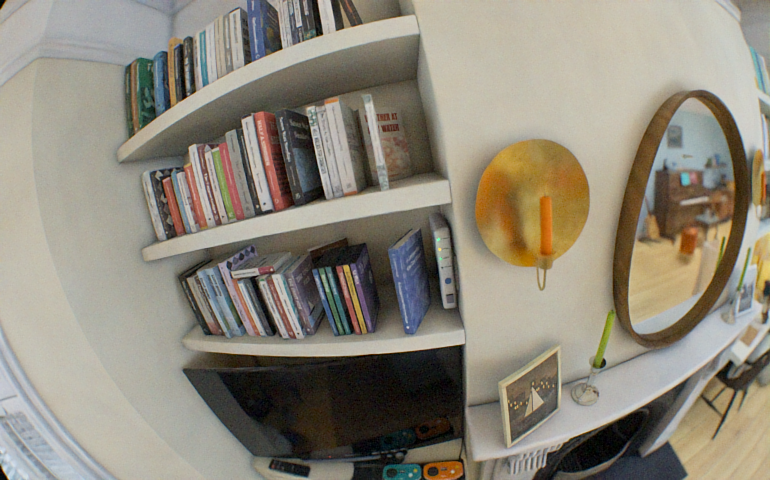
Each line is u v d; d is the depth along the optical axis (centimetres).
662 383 40.3
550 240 38.8
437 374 63.8
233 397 62.5
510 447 45.8
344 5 38.8
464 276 50.1
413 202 46.6
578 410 48.0
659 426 67.3
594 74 34.9
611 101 36.1
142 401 42.9
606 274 47.5
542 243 39.6
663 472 50.9
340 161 49.1
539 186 42.5
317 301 68.6
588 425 42.5
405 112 68.6
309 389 62.4
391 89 66.7
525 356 55.7
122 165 50.1
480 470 76.0
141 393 43.7
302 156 53.3
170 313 64.3
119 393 36.8
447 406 68.6
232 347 63.0
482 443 49.4
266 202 51.5
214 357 78.9
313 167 59.1
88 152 37.0
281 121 47.0
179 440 49.0
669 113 30.1
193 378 59.8
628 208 40.2
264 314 62.6
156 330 56.9
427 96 50.6
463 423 72.6
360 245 65.9
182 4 54.8
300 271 62.0
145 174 52.4
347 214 48.2
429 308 65.8
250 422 66.4
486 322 53.1
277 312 59.4
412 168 73.5
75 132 31.3
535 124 40.0
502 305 51.5
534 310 51.4
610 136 38.4
